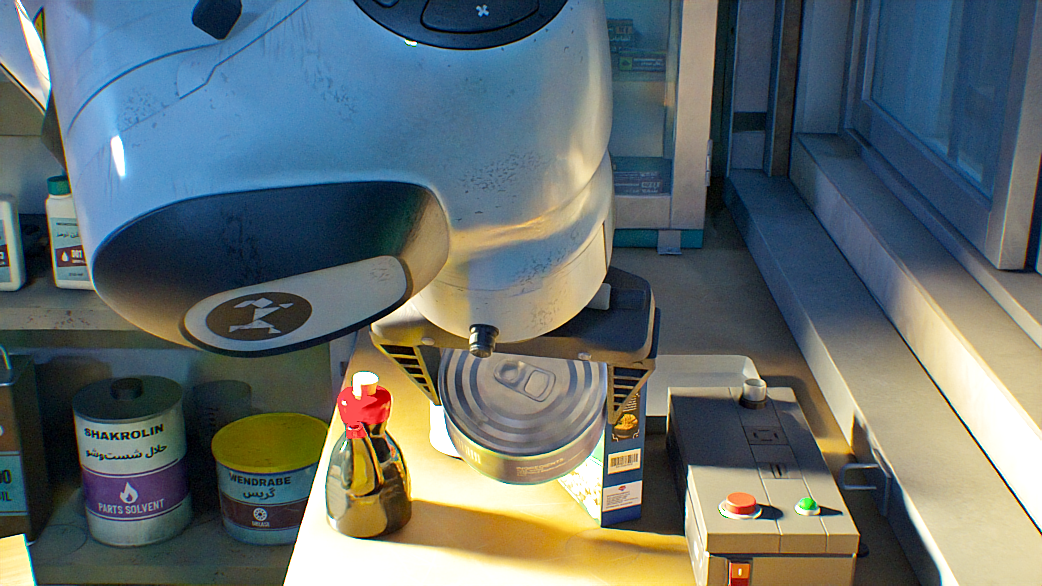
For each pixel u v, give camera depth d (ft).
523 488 3.687
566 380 2.145
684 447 3.490
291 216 1.260
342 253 1.282
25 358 6.114
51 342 7.075
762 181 6.054
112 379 6.304
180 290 1.277
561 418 2.113
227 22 1.257
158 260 1.263
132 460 5.981
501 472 2.154
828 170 5.423
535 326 1.639
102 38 1.332
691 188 5.499
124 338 7.071
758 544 3.095
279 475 6.020
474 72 1.187
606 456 3.422
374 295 1.370
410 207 1.297
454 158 1.281
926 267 4.316
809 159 5.722
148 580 6.023
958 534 3.170
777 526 3.119
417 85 1.195
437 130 1.243
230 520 6.181
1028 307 3.841
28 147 6.693
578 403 2.124
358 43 1.188
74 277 5.708
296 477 6.060
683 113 5.385
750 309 4.996
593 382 2.143
